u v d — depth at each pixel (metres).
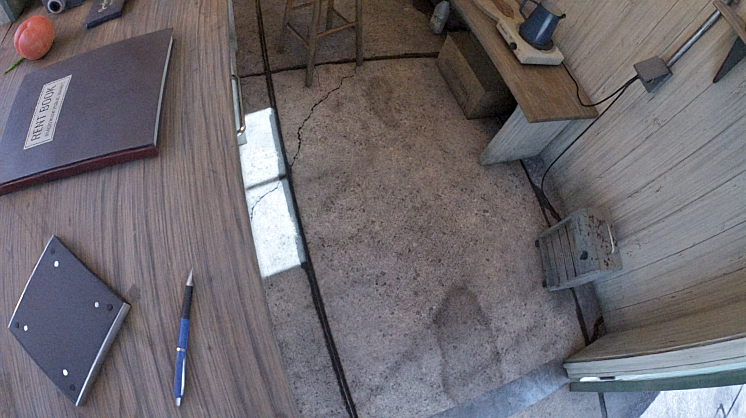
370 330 1.232
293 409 0.303
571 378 1.270
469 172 1.544
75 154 0.325
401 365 1.201
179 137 0.384
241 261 0.347
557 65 1.282
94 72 0.371
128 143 0.344
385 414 1.125
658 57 0.827
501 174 1.573
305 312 1.217
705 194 0.821
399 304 1.284
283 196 1.360
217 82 0.421
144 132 0.352
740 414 1.299
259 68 1.572
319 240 1.321
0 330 0.244
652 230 1.079
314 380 1.133
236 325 0.323
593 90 1.221
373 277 1.305
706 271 0.842
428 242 1.391
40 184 0.323
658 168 1.005
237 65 1.561
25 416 0.217
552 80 1.231
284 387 0.309
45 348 0.247
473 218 1.464
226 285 0.335
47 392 0.240
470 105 1.589
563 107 1.182
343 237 1.341
